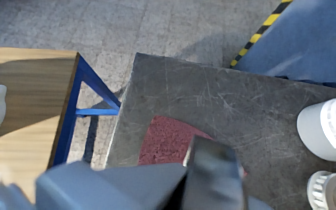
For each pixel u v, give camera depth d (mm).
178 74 221
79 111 918
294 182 183
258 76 233
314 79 510
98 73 1169
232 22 1498
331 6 494
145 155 177
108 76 1168
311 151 199
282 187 180
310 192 168
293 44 628
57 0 1387
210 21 1475
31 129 307
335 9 479
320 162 195
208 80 222
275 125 207
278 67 695
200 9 1520
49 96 334
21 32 1233
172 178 52
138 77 213
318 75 498
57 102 331
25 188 272
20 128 306
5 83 335
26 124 310
